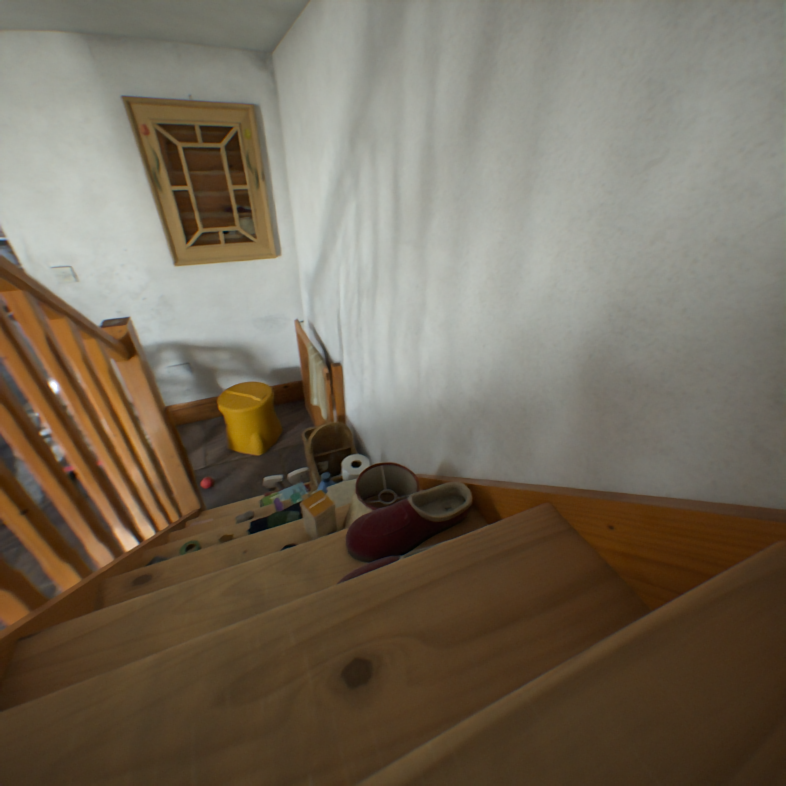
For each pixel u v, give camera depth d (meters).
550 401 0.586
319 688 0.381
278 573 0.682
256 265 2.485
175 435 1.762
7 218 1.918
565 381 0.549
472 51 0.590
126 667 0.396
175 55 1.847
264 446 2.573
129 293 2.287
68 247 2.066
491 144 0.592
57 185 1.924
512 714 0.216
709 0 0.317
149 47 1.801
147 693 0.377
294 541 0.952
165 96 1.906
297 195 2.121
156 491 1.588
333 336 1.977
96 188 1.985
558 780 0.194
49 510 2.175
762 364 0.333
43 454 0.808
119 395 1.319
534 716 0.216
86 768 0.332
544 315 0.561
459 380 0.839
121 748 0.343
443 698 0.376
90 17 1.473
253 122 2.063
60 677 0.547
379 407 1.457
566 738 0.208
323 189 1.578
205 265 2.368
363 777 0.329
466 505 0.751
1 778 0.319
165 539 1.347
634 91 0.385
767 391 0.334
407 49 0.762
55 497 0.862
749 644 0.249
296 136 1.847
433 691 0.380
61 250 2.061
